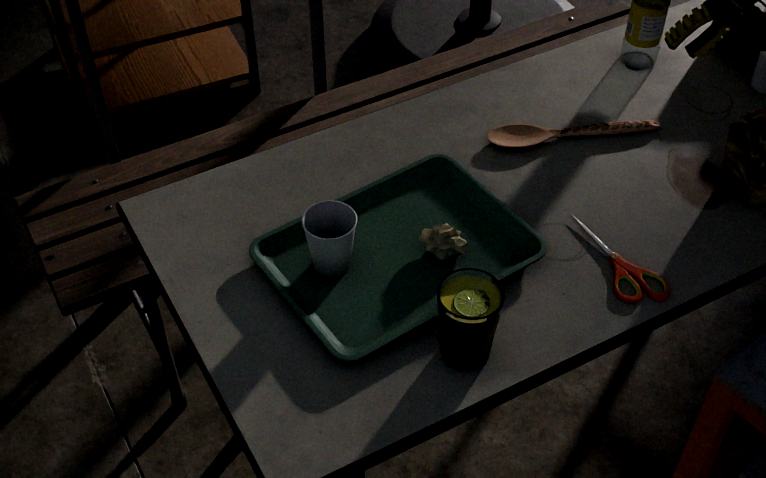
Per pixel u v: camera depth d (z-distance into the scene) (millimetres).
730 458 1763
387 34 2918
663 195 1546
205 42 2912
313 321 1354
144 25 2643
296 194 1551
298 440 1242
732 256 1455
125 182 1984
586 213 1519
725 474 1740
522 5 3004
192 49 2888
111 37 2605
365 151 1621
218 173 1586
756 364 1465
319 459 1223
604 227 1498
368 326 1363
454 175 1565
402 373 1312
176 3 2715
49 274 1814
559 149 1622
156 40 2614
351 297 1399
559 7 2996
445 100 1712
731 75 1757
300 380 1305
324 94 2177
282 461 1221
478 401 1281
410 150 1622
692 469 1623
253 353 1336
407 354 1334
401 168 1559
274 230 1466
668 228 1496
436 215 1512
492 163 1599
